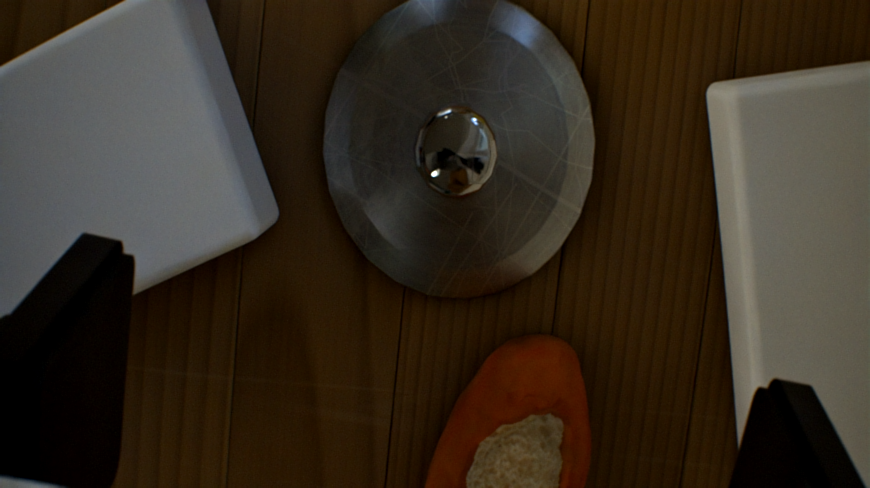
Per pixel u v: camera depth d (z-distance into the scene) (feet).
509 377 0.929
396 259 0.972
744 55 0.960
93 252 0.475
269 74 0.979
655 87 0.967
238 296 1.003
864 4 0.950
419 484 1.017
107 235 0.900
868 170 0.869
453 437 0.943
